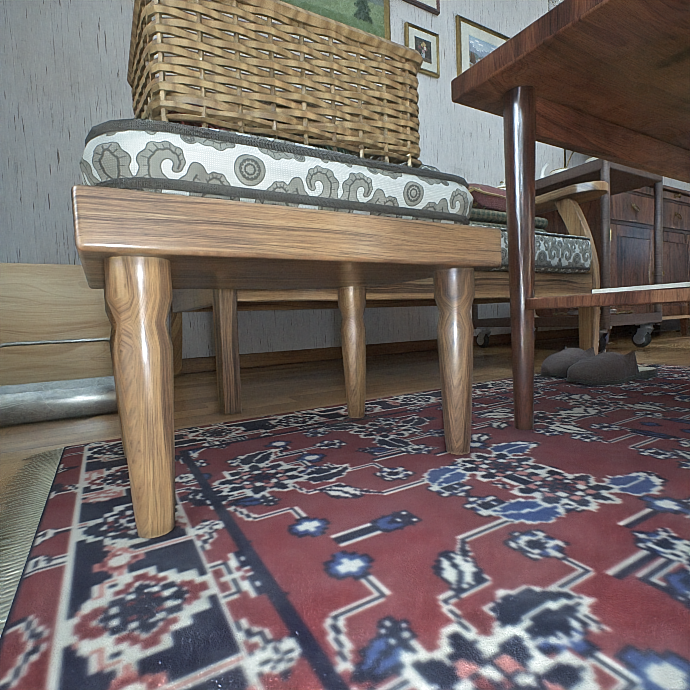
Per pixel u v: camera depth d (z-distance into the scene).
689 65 0.530
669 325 2.734
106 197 0.288
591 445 0.518
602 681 0.189
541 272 1.264
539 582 0.260
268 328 1.682
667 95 0.603
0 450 0.622
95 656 0.215
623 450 0.495
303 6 1.699
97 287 0.536
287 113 0.412
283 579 0.273
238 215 0.334
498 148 2.309
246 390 1.086
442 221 0.464
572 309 2.186
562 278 1.313
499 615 0.233
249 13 0.388
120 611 0.249
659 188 1.749
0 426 0.772
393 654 0.209
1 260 1.258
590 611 0.233
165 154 0.312
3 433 0.727
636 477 0.415
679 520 0.328
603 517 0.338
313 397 0.949
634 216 2.125
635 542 0.300
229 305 0.792
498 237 0.484
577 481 0.411
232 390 0.806
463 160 2.182
